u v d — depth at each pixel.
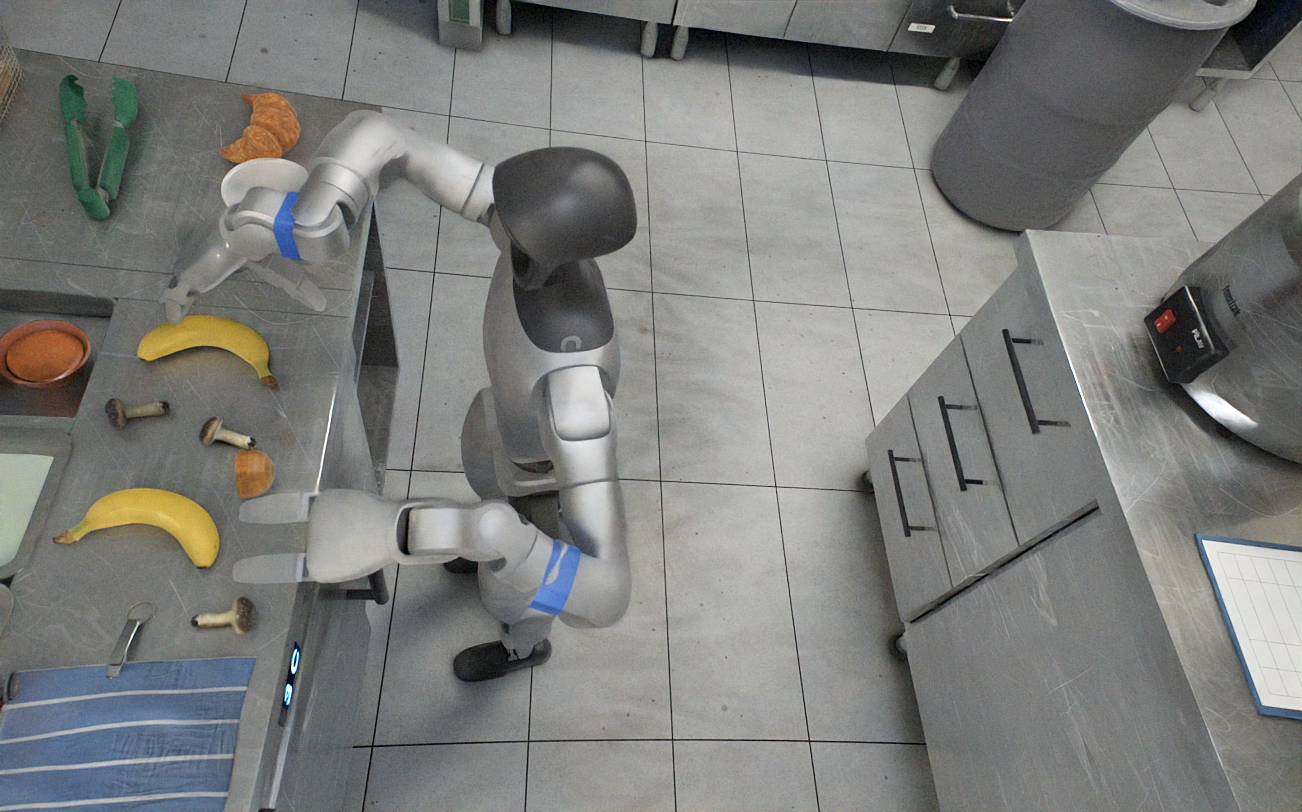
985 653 1.559
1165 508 1.236
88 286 1.114
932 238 2.730
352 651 1.453
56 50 2.465
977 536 1.596
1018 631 1.469
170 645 0.923
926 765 1.901
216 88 1.314
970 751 1.598
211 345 1.083
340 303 1.166
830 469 2.233
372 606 1.856
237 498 1.010
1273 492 1.282
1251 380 1.234
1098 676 1.288
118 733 0.877
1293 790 1.065
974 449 1.620
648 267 2.470
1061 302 1.406
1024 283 1.468
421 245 2.363
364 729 1.739
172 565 0.962
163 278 1.138
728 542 2.076
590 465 0.883
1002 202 2.678
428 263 2.337
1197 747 1.096
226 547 0.980
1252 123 3.276
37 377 1.054
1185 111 3.255
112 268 1.134
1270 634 1.158
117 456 1.012
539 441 1.043
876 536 2.158
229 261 0.911
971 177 2.686
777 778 1.829
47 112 1.236
